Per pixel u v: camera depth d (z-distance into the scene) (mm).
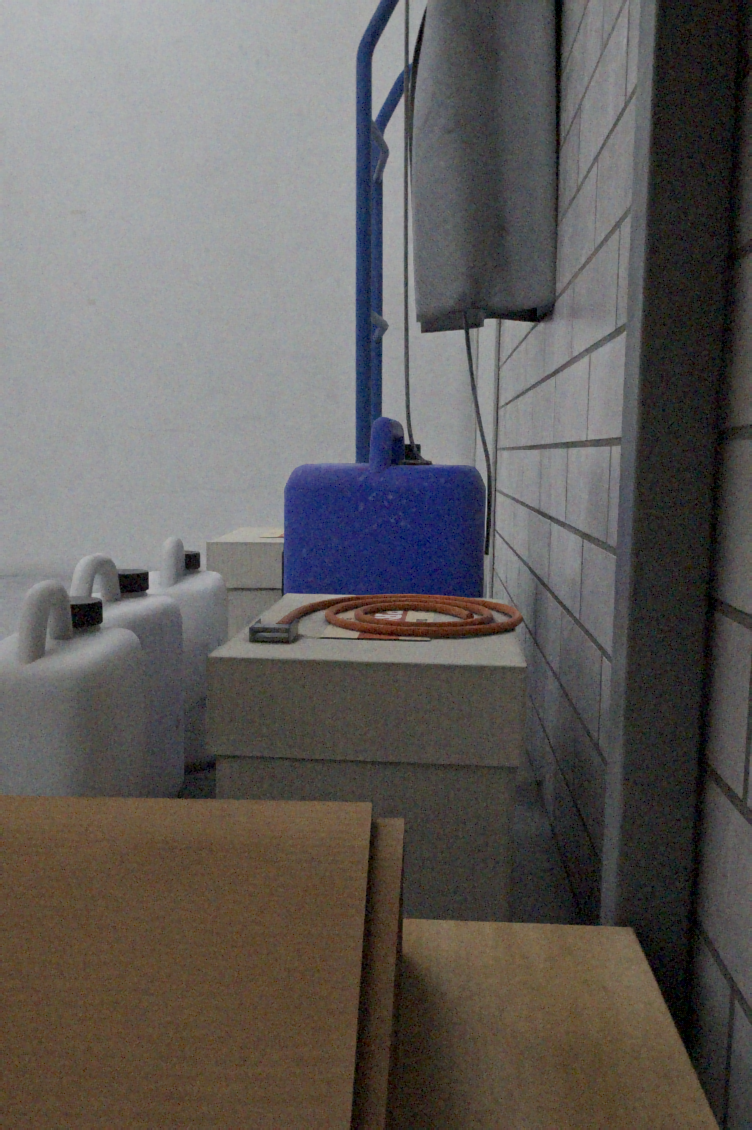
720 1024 456
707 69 443
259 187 2939
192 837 410
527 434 1400
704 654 476
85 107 2939
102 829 417
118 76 2922
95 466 3071
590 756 822
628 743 483
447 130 1104
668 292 455
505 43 1138
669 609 474
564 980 442
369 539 1087
